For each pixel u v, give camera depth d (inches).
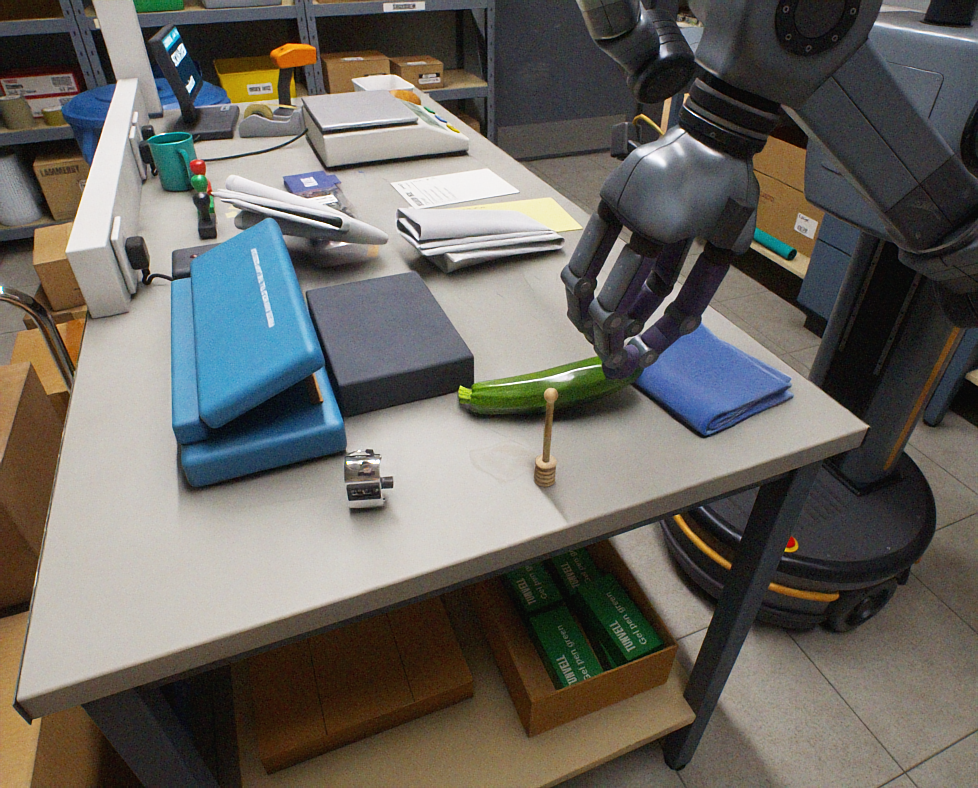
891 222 21.05
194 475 23.14
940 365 48.92
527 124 152.85
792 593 51.59
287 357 22.55
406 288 32.76
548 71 147.50
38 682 17.90
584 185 145.36
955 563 62.25
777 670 53.52
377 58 121.50
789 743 48.75
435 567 21.26
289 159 54.72
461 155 55.62
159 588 20.47
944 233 21.23
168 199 47.38
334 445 24.81
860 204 40.74
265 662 42.34
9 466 30.97
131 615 19.67
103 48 117.67
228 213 45.17
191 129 59.16
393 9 115.79
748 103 15.27
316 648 43.20
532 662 44.66
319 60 115.85
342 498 23.67
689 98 16.27
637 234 16.81
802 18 13.76
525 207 45.93
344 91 121.92
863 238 49.75
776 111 15.76
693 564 57.38
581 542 25.56
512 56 142.50
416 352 28.14
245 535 22.24
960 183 20.10
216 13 106.08
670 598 59.19
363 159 52.40
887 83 17.96
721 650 37.28
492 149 57.02
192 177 43.57
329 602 20.17
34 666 18.28
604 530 23.69
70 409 27.69
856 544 51.33
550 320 33.75
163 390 28.80
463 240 37.20
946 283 23.50
